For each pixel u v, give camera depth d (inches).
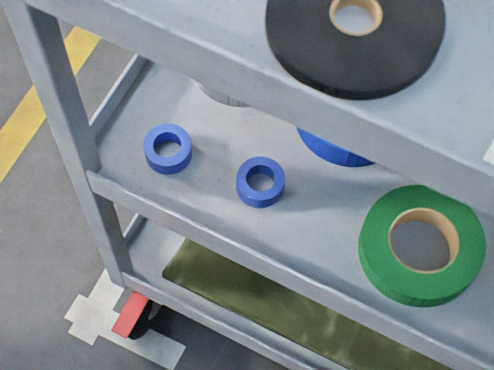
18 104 57.61
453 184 21.19
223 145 35.50
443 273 32.29
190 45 21.49
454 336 32.50
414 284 32.13
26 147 56.40
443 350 31.37
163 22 21.48
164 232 47.04
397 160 21.49
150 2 23.11
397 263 32.44
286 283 33.57
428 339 31.25
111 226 39.82
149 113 36.05
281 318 44.70
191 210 34.39
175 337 51.63
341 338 44.32
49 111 29.99
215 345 51.46
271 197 33.77
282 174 34.15
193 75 22.84
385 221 33.08
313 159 35.28
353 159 34.49
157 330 51.79
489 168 20.00
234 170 35.07
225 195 34.65
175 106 36.19
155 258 46.47
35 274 53.09
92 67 58.73
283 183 34.00
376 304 32.96
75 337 51.60
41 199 55.00
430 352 32.35
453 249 33.25
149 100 36.29
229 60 21.20
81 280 52.95
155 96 36.36
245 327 45.04
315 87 21.91
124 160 35.22
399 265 32.41
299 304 44.99
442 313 32.83
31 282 52.89
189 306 44.24
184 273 45.60
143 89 36.49
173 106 36.18
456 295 32.55
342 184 34.86
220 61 21.45
